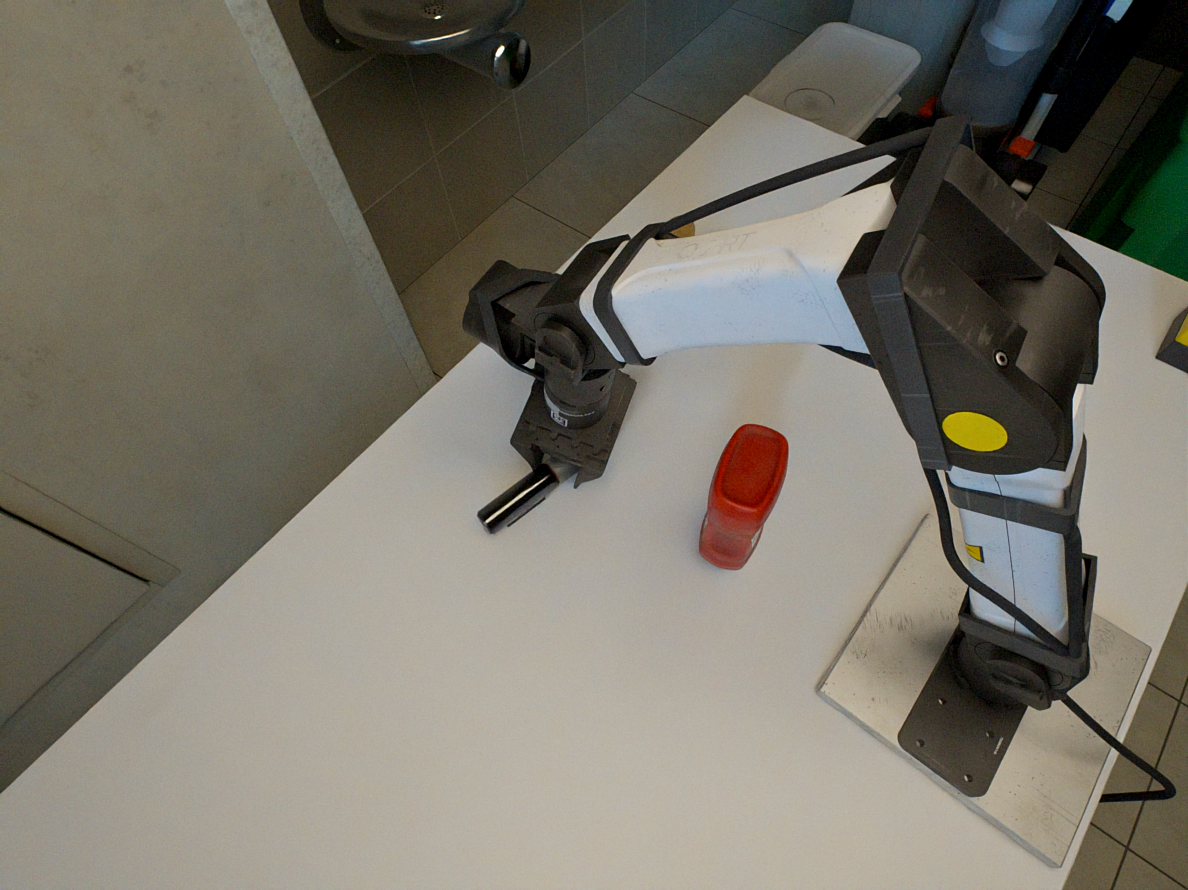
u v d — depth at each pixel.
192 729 0.597
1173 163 1.053
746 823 0.543
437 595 0.646
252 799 0.568
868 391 0.735
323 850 0.547
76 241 0.756
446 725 0.589
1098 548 0.638
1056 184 2.004
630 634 0.620
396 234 1.785
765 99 1.409
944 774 0.531
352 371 1.233
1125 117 2.135
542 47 1.855
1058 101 1.578
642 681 0.599
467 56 1.184
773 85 1.430
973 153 0.297
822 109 1.384
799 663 0.601
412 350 1.334
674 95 2.292
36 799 0.575
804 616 0.620
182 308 0.901
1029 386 0.274
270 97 0.847
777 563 0.646
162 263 0.848
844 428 0.714
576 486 0.678
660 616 0.627
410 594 0.648
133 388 0.905
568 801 0.556
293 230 0.976
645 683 0.599
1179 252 1.239
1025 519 0.352
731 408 0.732
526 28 1.771
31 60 0.643
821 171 0.346
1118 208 1.348
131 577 1.051
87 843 0.557
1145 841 1.201
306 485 1.297
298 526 0.688
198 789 0.573
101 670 1.122
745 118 0.966
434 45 1.086
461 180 1.875
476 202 1.973
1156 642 0.595
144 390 0.920
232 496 1.155
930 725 0.549
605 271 0.423
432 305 1.889
